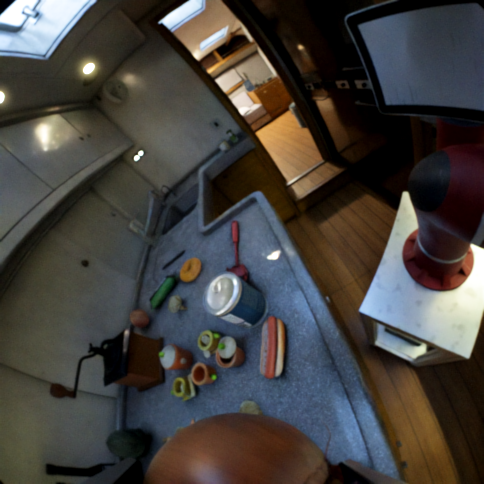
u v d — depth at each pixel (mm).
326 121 1347
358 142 1145
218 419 60
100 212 981
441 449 341
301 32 682
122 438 315
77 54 472
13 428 164
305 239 1667
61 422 302
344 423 216
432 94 133
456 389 479
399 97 175
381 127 810
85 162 772
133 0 468
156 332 644
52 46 311
